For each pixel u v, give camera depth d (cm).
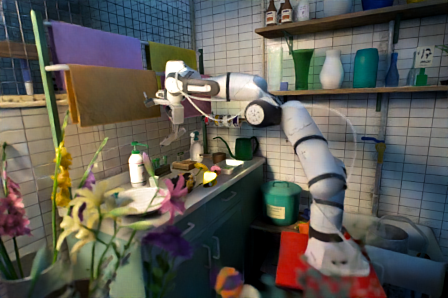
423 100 130.6
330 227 89.3
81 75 97.1
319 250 91.4
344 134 152.1
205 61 189.1
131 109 117.8
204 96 169.3
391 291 156.6
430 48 110.3
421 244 141.4
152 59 139.7
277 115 88.8
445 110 127.1
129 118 117.1
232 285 49.4
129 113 116.9
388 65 132.0
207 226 121.9
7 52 97.9
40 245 104.3
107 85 106.5
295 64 158.0
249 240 169.4
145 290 89.0
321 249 90.6
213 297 132.3
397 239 133.6
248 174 159.7
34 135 99.5
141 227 72.6
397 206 145.9
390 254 119.1
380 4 117.5
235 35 173.5
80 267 109.0
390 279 121.2
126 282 93.6
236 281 50.0
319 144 86.4
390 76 135.4
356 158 151.5
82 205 89.7
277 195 150.6
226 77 98.0
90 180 88.3
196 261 115.3
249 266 172.9
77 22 244.2
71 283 86.1
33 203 100.9
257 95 94.9
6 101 94.0
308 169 85.9
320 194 81.3
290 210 153.7
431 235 133.9
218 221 130.9
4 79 199.1
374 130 144.0
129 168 127.9
